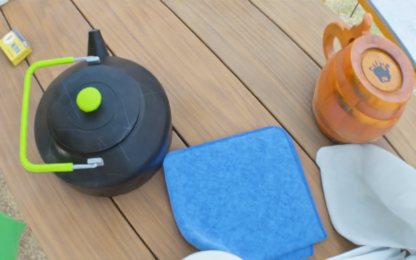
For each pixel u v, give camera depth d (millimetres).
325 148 453
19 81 485
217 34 529
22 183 423
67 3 551
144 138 380
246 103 483
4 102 470
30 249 1140
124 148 369
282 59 516
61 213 410
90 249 394
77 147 358
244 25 539
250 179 430
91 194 407
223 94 487
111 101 378
